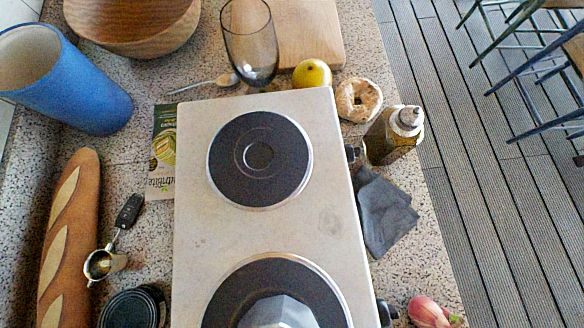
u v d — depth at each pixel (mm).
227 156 340
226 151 343
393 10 1697
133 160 432
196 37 517
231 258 308
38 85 303
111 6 493
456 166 1336
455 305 351
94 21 464
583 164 1286
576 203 1261
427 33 1627
